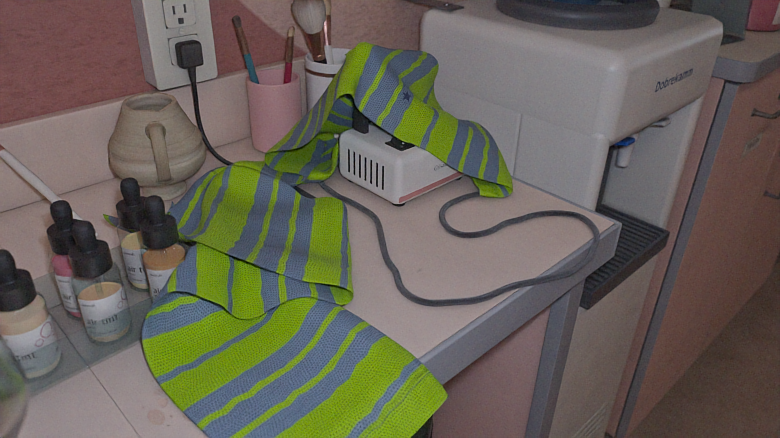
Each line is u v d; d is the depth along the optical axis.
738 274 1.448
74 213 0.581
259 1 0.751
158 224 0.458
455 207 0.654
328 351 0.450
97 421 0.401
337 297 0.493
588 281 0.867
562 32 0.744
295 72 0.752
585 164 0.740
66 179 0.653
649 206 1.000
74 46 0.625
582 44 0.708
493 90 0.803
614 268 0.893
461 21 0.810
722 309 1.478
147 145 0.598
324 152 0.740
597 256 0.620
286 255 0.509
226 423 0.399
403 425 0.413
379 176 0.642
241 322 0.483
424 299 0.509
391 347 0.448
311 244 0.563
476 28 0.795
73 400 0.415
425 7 0.954
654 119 0.793
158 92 0.636
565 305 0.679
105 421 0.401
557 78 0.728
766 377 1.586
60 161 0.642
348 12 0.853
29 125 0.608
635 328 1.103
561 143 0.755
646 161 0.978
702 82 0.855
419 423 0.416
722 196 1.065
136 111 0.593
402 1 0.916
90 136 0.654
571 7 0.757
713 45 0.830
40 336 0.412
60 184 0.651
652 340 1.140
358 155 0.656
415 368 0.437
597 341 0.977
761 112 0.983
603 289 0.864
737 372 1.599
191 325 0.466
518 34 0.755
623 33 0.747
